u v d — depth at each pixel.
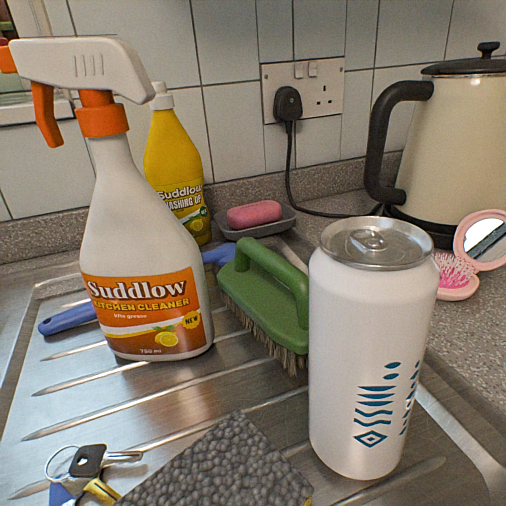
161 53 0.492
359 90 0.619
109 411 0.296
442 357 0.318
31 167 0.498
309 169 0.640
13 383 0.329
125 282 0.291
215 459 0.210
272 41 0.535
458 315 0.365
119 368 0.336
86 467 0.248
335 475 0.241
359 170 0.678
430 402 0.280
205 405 0.296
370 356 0.177
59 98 0.511
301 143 0.625
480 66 0.400
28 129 0.477
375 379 0.184
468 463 0.242
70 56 0.226
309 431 0.252
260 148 0.603
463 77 0.407
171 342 0.322
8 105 0.466
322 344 0.193
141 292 0.295
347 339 0.177
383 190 0.493
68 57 0.226
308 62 0.562
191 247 0.298
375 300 0.161
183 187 0.476
